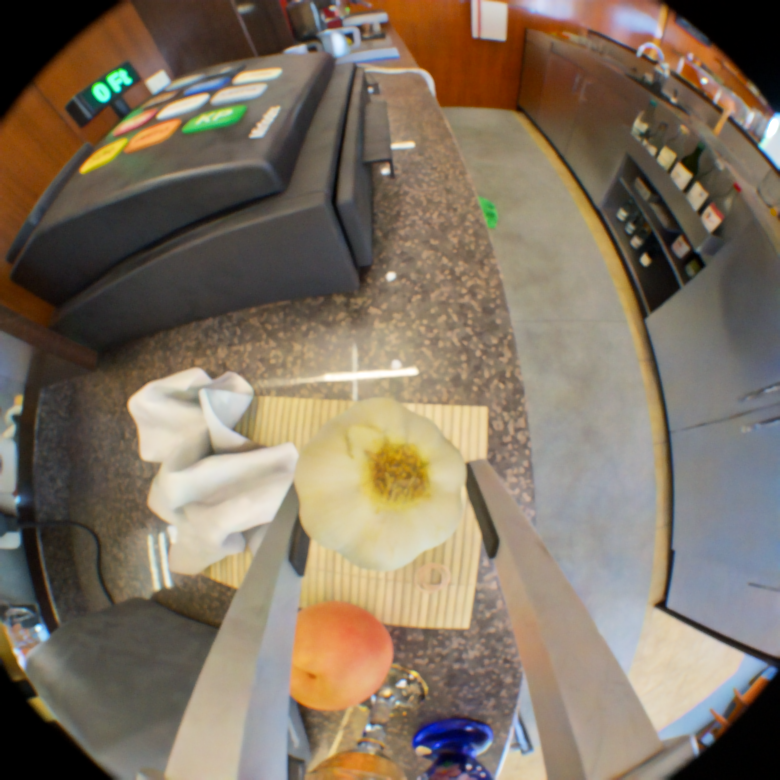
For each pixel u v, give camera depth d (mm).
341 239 182
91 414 267
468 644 168
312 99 178
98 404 268
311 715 156
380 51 474
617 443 1005
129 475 236
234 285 212
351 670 115
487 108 1690
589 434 1034
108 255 155
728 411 540
